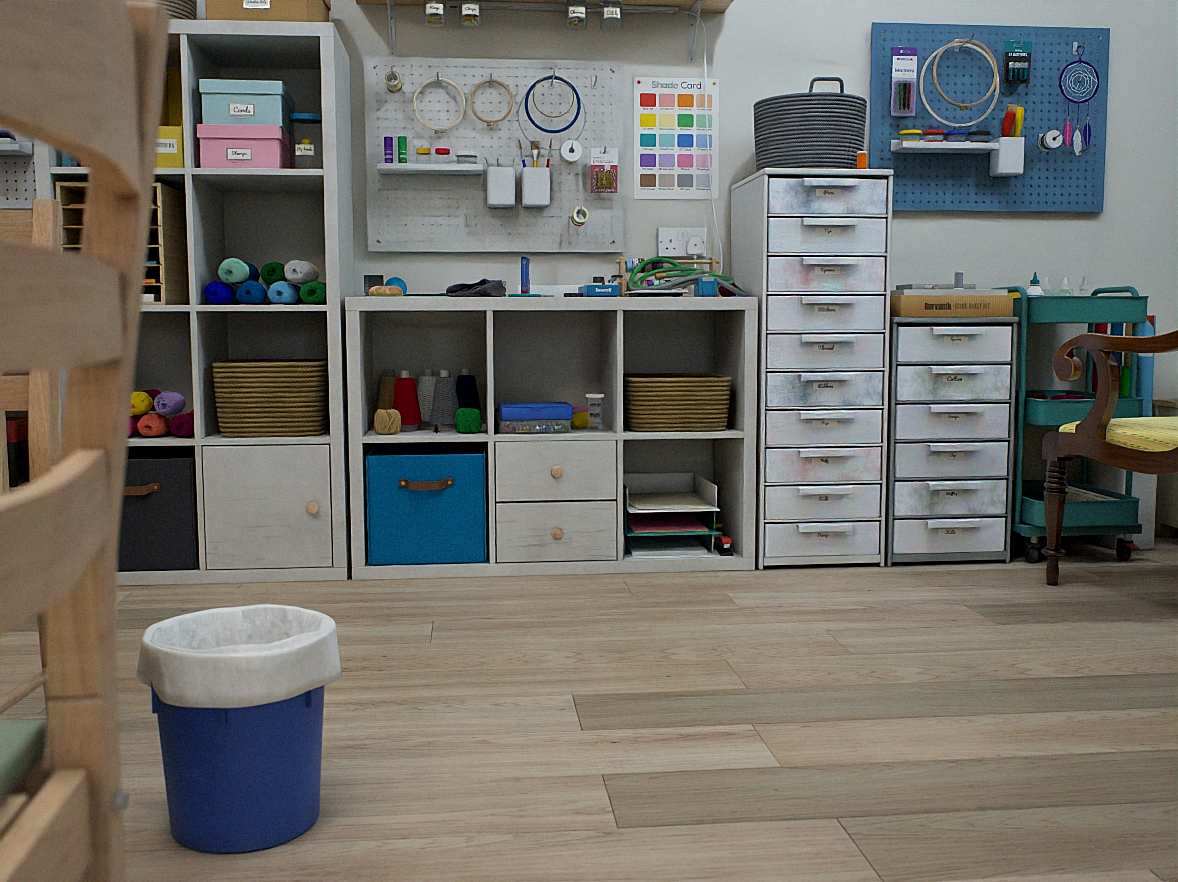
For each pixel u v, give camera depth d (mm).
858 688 2155
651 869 1443
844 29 3485
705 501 3338
